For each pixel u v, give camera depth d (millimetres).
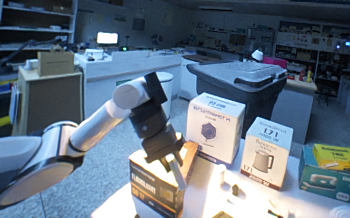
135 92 318
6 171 213
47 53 1101
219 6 4227
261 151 588
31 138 249
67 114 1190
